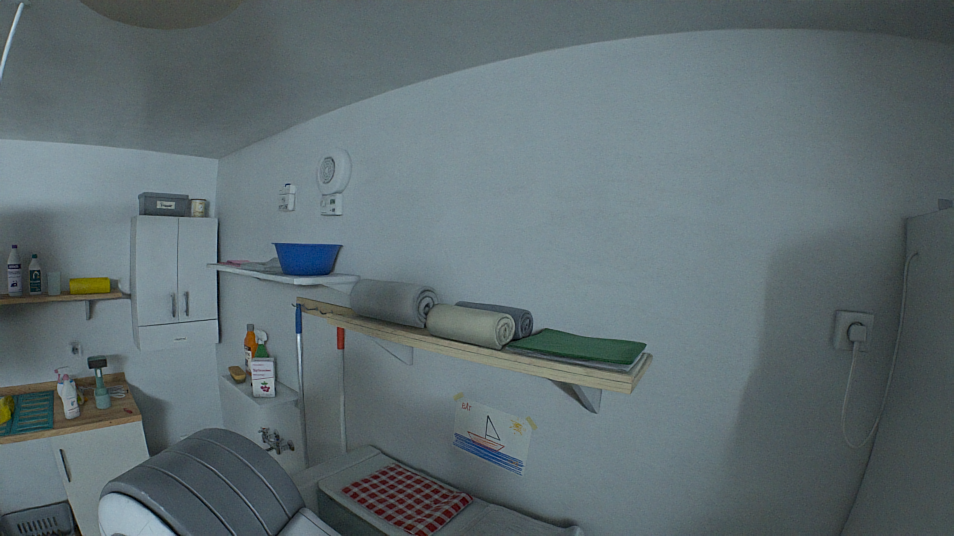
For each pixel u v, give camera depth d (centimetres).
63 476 107.4
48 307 138.3
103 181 161.1
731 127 69.7
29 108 86.2
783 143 63.4
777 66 61.8
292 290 164.4
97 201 159.6
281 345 172.8
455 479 115.4
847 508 53.0
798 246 63.1
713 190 73.2
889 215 50.4
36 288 124.8
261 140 182.9
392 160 126.1
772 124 64.3
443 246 114.8
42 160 127.9
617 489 86.2
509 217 102.1
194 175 209.4
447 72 110.9
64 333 146.5
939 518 22.1
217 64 94.0
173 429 203.1
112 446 131.3
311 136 154.3
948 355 30.3
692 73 73.3
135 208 179.9
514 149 100.4
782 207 64.7
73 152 143.0
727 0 57.0
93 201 157.5
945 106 38.4
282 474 17.0
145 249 168.8
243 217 195.0
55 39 55.1
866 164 52.7
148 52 77.6
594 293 89.7
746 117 67.5
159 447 193.7
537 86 95.6
